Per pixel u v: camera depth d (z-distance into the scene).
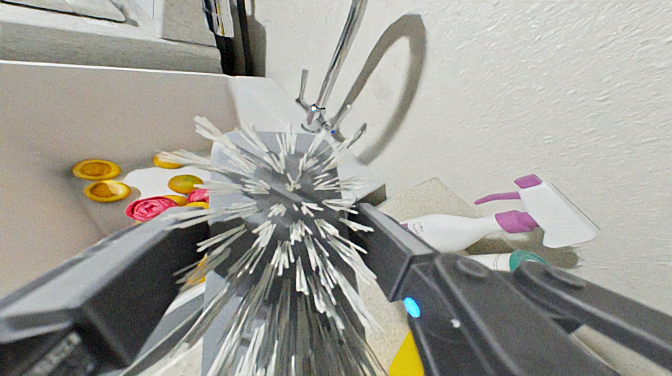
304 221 0.067
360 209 0.063
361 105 0.376
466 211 0.328
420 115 0.308
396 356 0.212
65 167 0.423
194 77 0.409
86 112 0.358
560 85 0.195
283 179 0.066
